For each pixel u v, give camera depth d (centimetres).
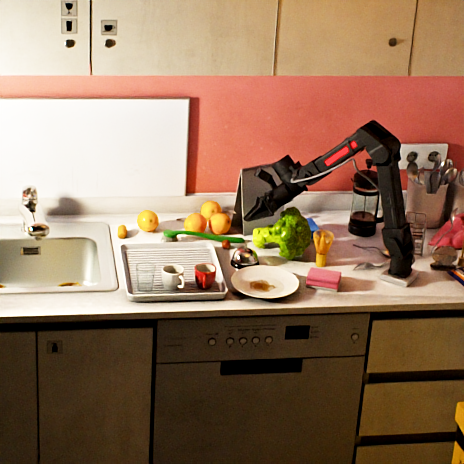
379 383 346.5
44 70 317.5
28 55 315.0
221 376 336.2
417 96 373.7
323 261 349.1
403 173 385.0
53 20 311.9
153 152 366.4
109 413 335.9
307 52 326.8
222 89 362.5
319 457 354.2
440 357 345.3
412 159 383.0
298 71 328.8
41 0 309.1
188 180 374.2
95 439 339.1
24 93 353.4
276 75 328.3
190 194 376.2
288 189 352.3
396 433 355.0
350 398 346.5
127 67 320.7
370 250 361.5
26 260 358.8
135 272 338.0
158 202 373.9
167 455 345.3
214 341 330.1
